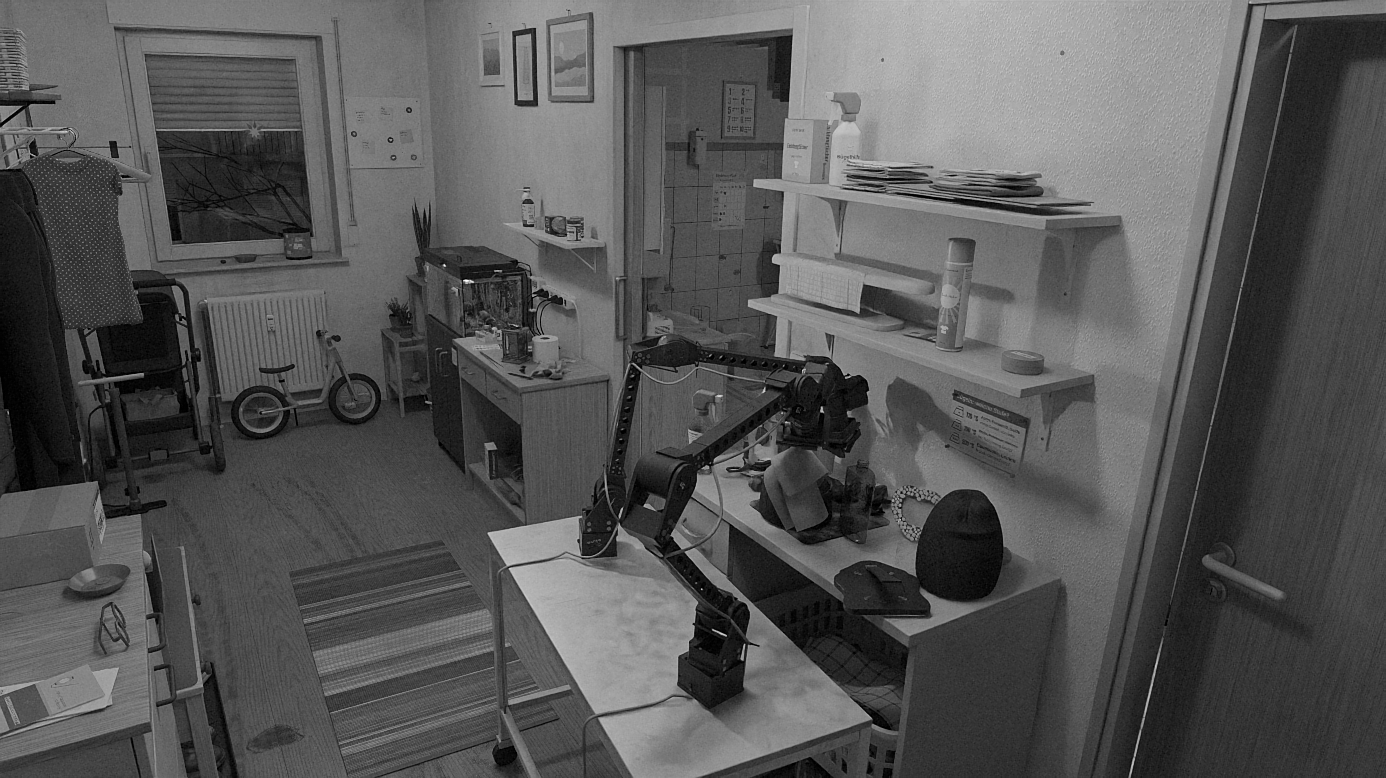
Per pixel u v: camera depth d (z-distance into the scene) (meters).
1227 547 1.707
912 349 1.882
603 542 2.178
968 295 1.839
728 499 2.188
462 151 4.846
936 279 2.054
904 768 1.752
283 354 5.109
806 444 1.828
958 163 1.948
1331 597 1.551
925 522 1.817
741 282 6.798
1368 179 1.418
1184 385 1.581
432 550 3.722
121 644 1.473
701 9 2.703
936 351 1.871
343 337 5.368
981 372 1.726
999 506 1.991
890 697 2.041
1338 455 1.513
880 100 2.121
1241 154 1.452
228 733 2.571
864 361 2.308
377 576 3.505
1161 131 1.549
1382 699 1.493
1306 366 1.542
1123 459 1.709
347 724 2.662
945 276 1.836
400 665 2.952
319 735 2.617
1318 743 1.600
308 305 5.104
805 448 1.848
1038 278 1.815
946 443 2.097
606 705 1.648
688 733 1.578
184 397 4.704
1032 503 1.911
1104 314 1.699
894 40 2.054
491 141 4.436
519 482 4.087
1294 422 1.573
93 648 1.459
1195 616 1.794
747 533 2.060
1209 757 1.802
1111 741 1.822
